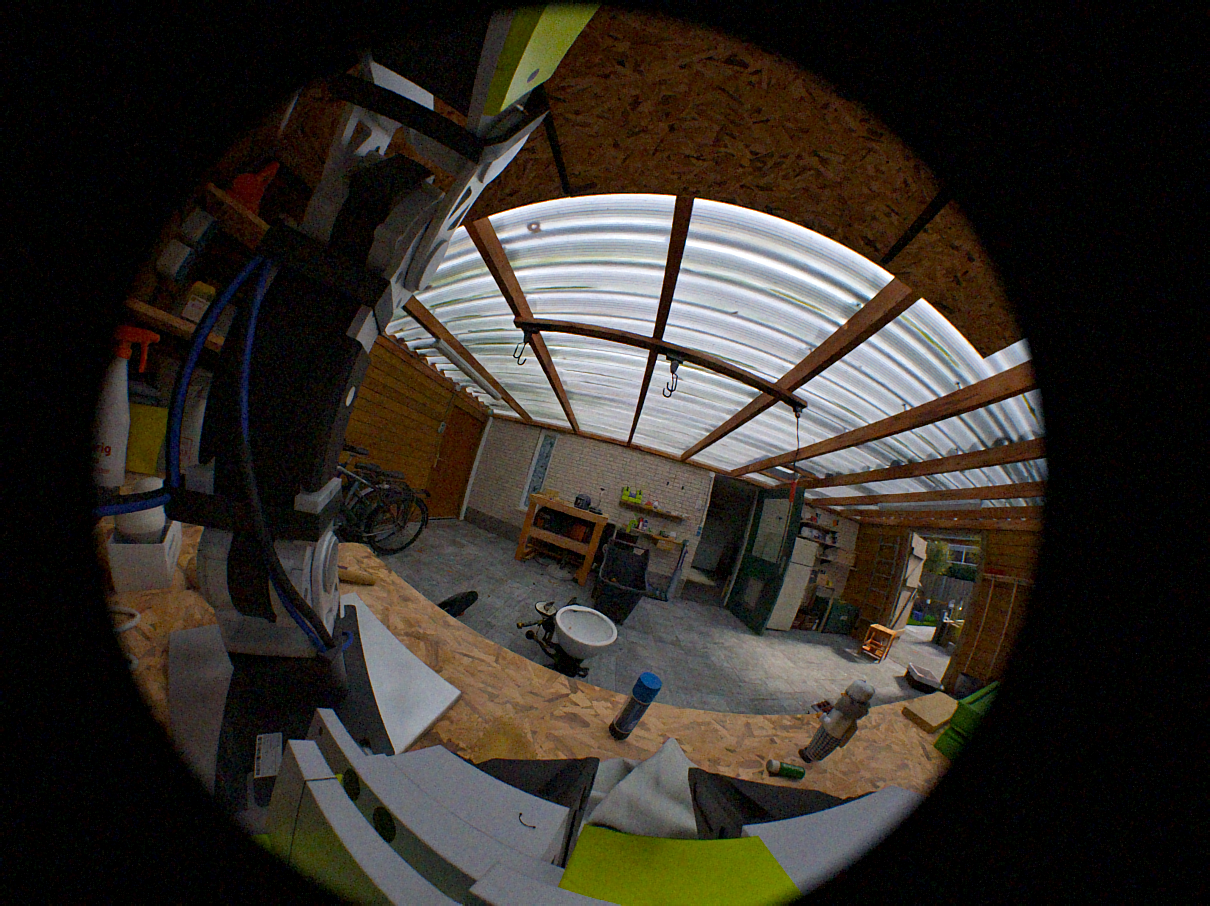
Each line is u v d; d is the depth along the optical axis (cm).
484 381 222.4
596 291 91.2
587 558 261.9
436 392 263.7
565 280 88.2
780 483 253.2
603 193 25.6
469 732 11.8
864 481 109.7
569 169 21.0
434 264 9.1
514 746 11.7
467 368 189.6
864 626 134.5
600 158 17.7
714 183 16.1
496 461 389.3
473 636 25.8
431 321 132.0
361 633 15.9
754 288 54.4
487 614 150.3
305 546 6.9
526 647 126.5
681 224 38.2
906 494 84.7
